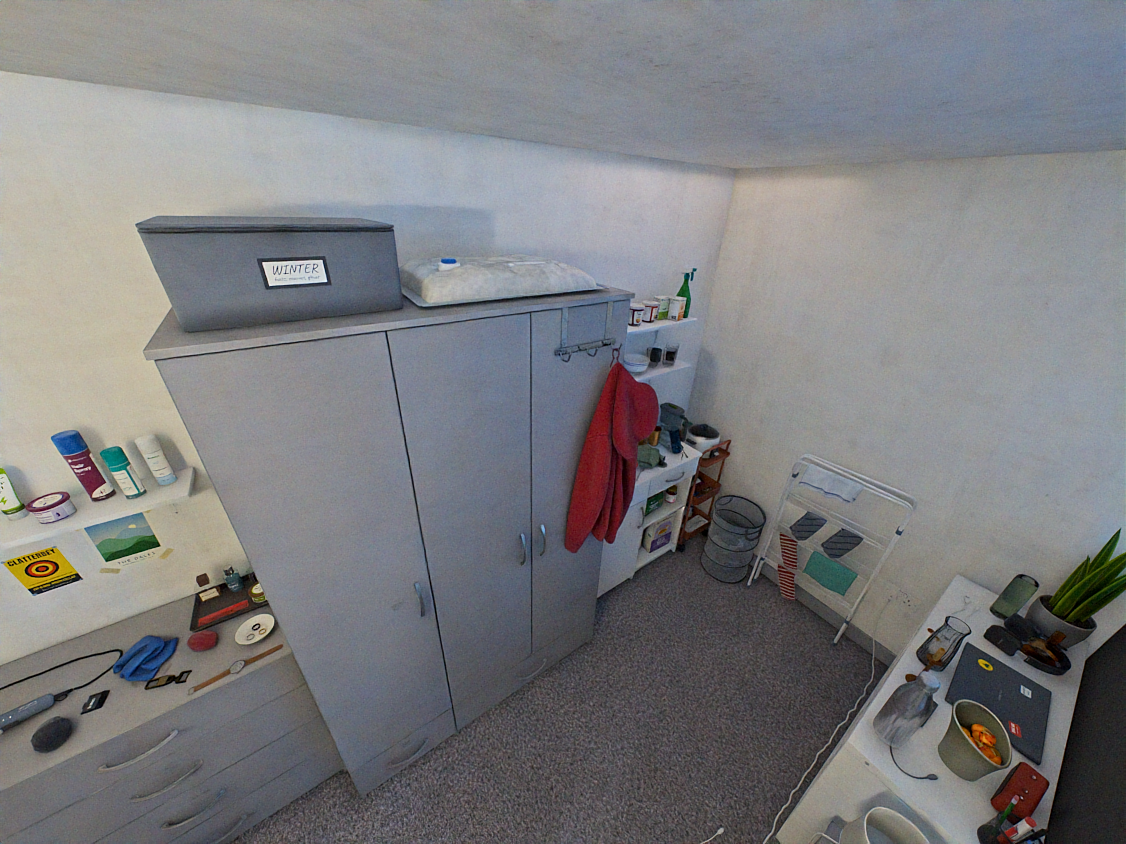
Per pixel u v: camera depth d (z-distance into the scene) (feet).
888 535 6.630
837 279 6.340
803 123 3.386
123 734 3.506
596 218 5.923
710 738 6.045
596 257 6.207
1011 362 5.014
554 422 4.432
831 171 6.062
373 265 3.053
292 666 4.279
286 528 3.183
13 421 3.399
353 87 2.800
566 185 5.438
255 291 2.690
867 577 7.067
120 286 3.442
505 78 2.465
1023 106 2.642
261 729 4.376
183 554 4.555
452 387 3.530
